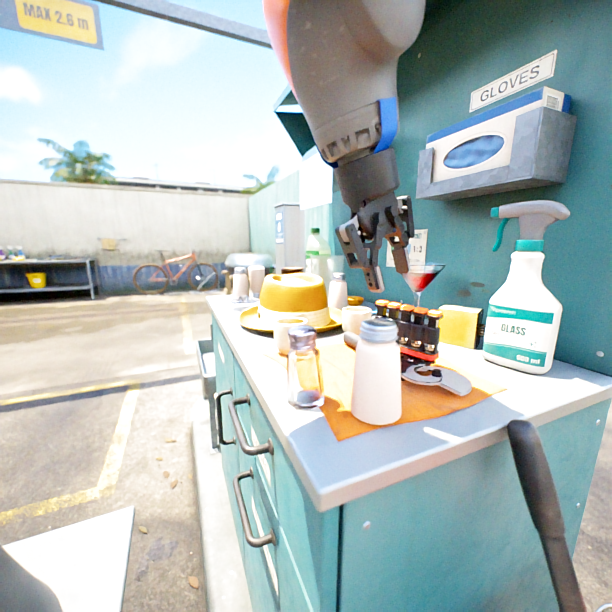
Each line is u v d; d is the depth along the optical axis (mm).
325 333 645
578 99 446
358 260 372
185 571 1038
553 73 472
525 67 507
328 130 327
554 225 488
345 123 315
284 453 357
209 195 6975
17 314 4678
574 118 447
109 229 6325
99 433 1785
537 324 427
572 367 473
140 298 6048
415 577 333
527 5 496
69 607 310
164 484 1411
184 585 996
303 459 270
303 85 316
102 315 4632
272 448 403
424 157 615
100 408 2052
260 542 435
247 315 770
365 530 283
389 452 279
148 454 1610
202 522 1066
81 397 2197
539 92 427
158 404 2106
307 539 306
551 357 441
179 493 1361
